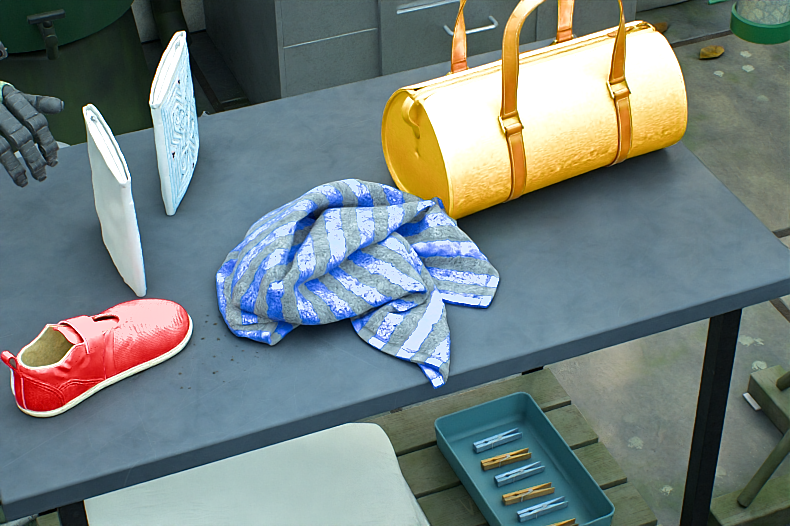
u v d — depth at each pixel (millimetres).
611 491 2090
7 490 1393
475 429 2180
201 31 3573
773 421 2522
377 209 1623
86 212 1727
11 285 1626
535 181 1689
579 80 1690
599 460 2137
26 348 1463
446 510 2067
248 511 2048
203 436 1444
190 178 1762
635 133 1727
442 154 1620
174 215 1721
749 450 2479
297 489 2054
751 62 3427
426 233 1620
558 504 2054
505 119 1650
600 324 1564
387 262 1576
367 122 1865
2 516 2144
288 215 1577
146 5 3483
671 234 1681
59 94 2944
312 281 1555
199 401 1482
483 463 2116
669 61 1733
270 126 1861
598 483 2102
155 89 1652
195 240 1684
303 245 1562
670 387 2599
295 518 2041
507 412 2191
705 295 1598
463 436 2172
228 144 1831
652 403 2569
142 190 1759
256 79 3218
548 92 1674
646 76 1719
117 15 2940
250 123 1867
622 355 2664
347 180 1653
